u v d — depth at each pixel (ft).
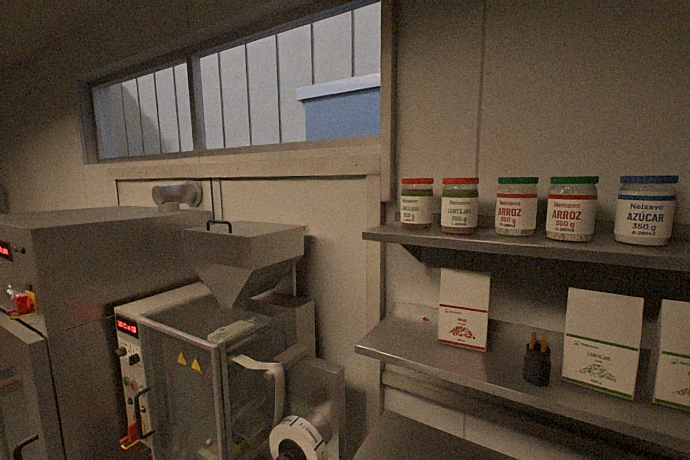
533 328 2.690
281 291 3.832
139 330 3.102
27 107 7.602
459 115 2.797
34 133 7.597
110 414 3.640
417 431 2.541
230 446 2.729
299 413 3.366
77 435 3.384
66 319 3.237
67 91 6.461
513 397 2.064
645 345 2.362
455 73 2.769
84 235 3.317
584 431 2.636
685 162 2.129
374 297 3.317
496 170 2.708
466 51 2.703
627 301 1.945
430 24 2.818
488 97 2.665
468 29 2.673
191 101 4.951
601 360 1.996
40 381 3.107
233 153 4.635
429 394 3.191
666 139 2.160
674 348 1.844
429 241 2.342
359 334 3.642
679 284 2.224
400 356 2.464
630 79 2.211
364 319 3.581
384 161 3.061
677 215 2.183
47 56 6.706
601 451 2.509
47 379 3.151
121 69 5.793
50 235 3.086
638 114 2.214
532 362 2.097
